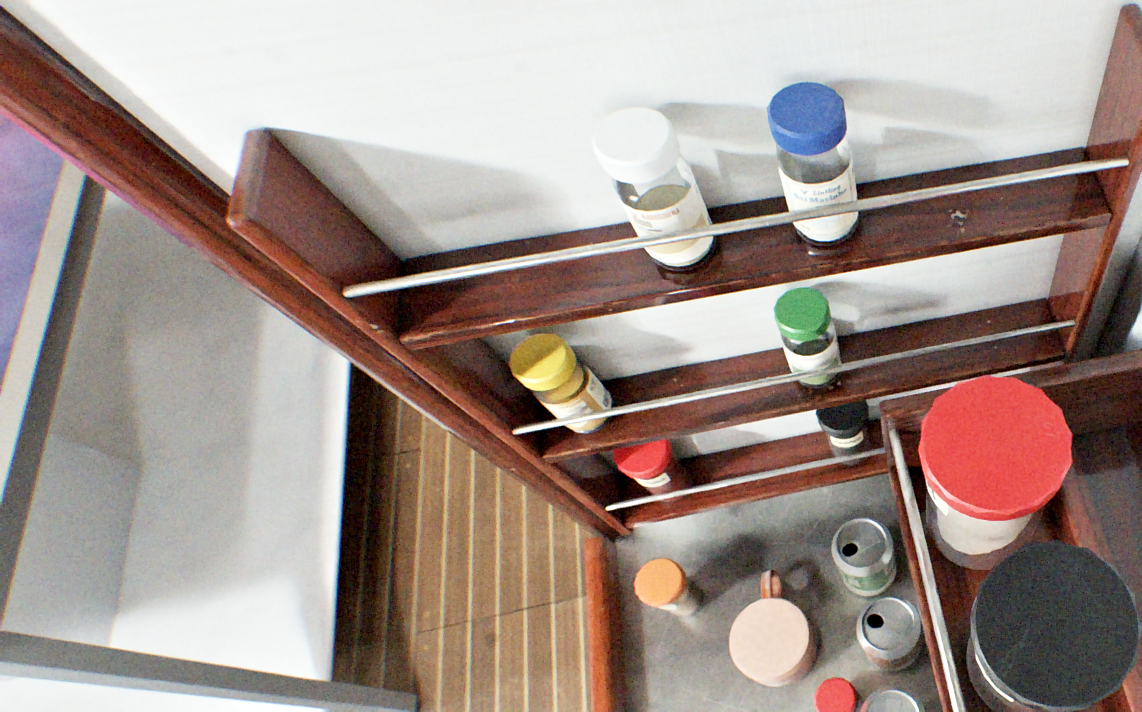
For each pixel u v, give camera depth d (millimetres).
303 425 1689
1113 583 422
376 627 1734
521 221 439
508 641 1727
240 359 1756
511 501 1869
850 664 821
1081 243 534
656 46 362
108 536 1529
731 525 884
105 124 325
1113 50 419
